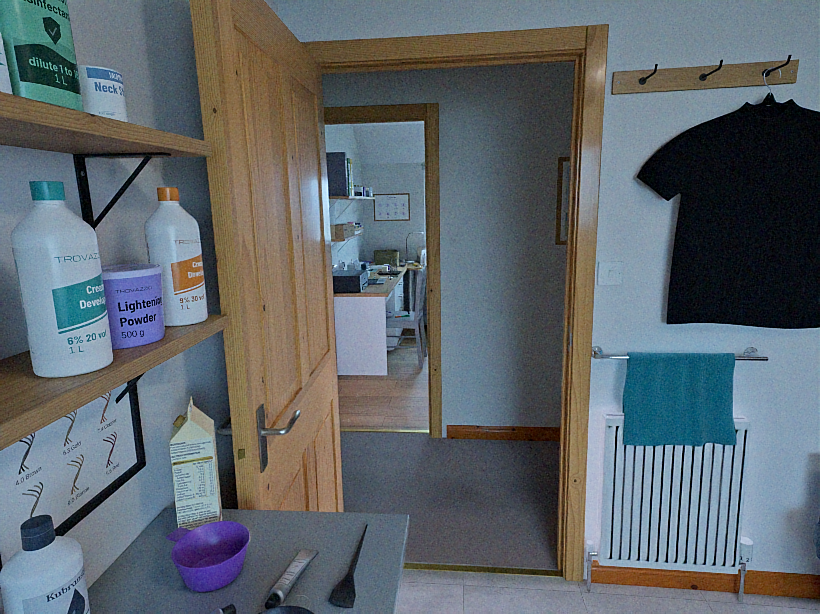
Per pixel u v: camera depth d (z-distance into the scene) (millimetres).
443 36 1790
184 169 1203
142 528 1045
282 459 1348
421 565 2237
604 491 1974
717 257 1805
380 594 855
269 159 1285
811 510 2003
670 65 1759
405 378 4579
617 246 1885
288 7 1837
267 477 1231
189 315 897
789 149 1722
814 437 1950
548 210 3090
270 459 1254
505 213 3116
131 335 763
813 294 1794
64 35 612
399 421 3689
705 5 1718
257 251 1194
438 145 3061
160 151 834
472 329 3270
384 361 4646
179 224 869
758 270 1802
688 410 1880
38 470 781
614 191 1850
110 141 701
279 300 1349
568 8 1755
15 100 525
